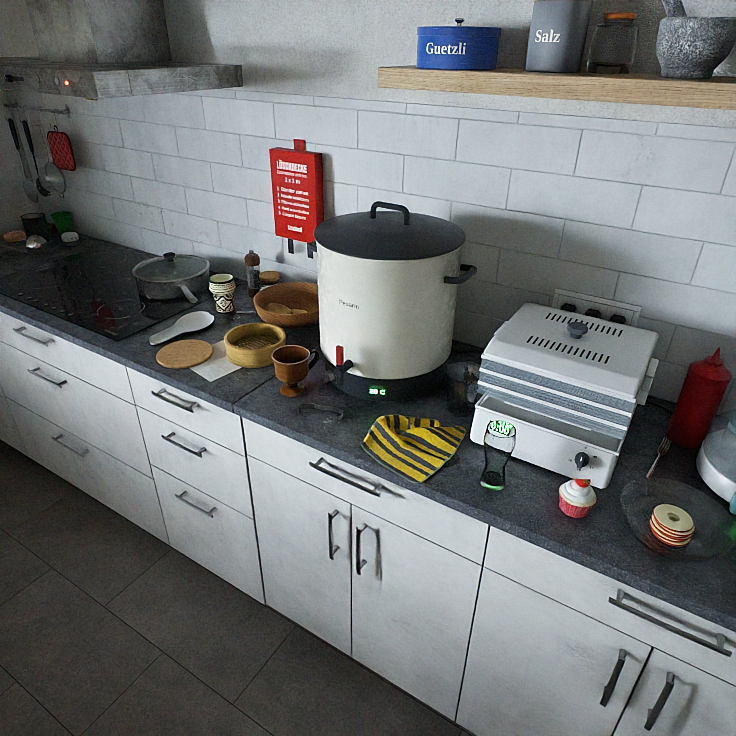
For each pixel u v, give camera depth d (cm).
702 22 92.4
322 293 130.4
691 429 121.2
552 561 105.8
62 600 191.0
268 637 180.2
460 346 163.2
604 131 122.0
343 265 119.9
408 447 122.0
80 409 190.0
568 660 115.2
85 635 180.1
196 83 154.2
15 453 257.1
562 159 128.9
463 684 139.2
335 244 120.4
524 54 124.4
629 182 123.6
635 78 97.9
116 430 182.0
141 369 152.5
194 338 165.4
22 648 176.0
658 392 140.4
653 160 119.3
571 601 107.6
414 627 139.9
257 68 163.5
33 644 177.2
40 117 220.7
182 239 214.0
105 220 235.5
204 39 169.2
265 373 148.9
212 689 165.9
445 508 115.3
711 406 117.6
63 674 169.1
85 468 210.6
